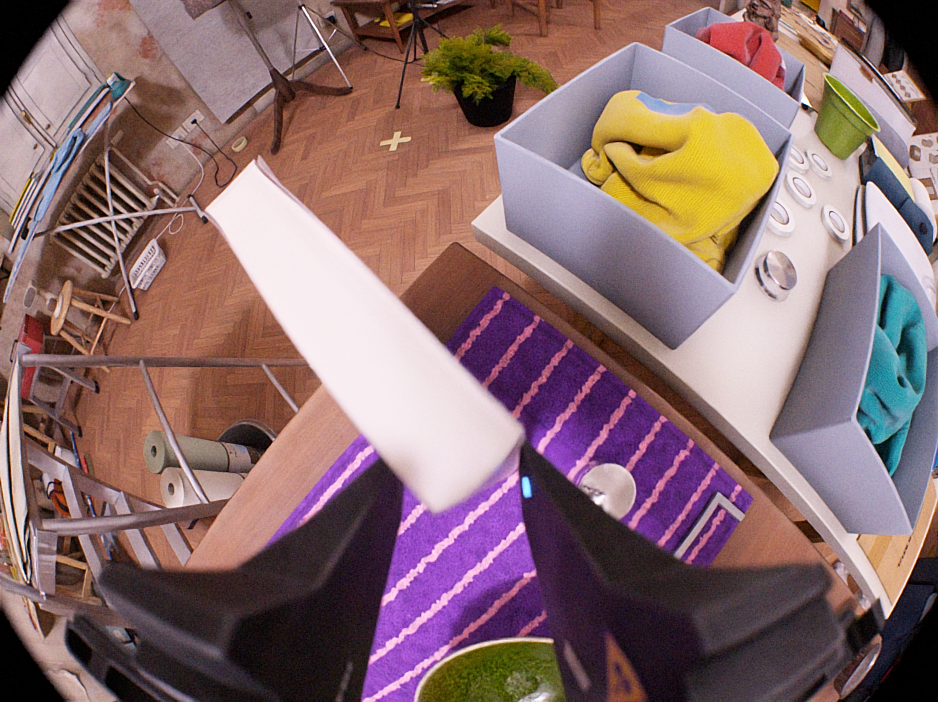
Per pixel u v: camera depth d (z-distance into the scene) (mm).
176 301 1352
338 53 1765
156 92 1049
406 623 225
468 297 292
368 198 1299
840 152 265
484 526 240
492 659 191
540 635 209
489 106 1196
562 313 1063
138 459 1164
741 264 166
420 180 1285
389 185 1302
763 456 221
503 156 218
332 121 1505
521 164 212
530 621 214
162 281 1419
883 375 133
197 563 260
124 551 1049
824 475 175
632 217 180
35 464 328
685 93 242
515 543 233
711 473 223
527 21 1608
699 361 251
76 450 1266
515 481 245
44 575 138
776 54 202
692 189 208
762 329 247
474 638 215
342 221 1286
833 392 159
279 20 1271
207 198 1527
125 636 844
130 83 725
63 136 745
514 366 268
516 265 318
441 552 238
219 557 260
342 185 1345
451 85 1064
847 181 267
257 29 1222
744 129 178
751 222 209
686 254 169
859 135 205
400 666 213
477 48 995
